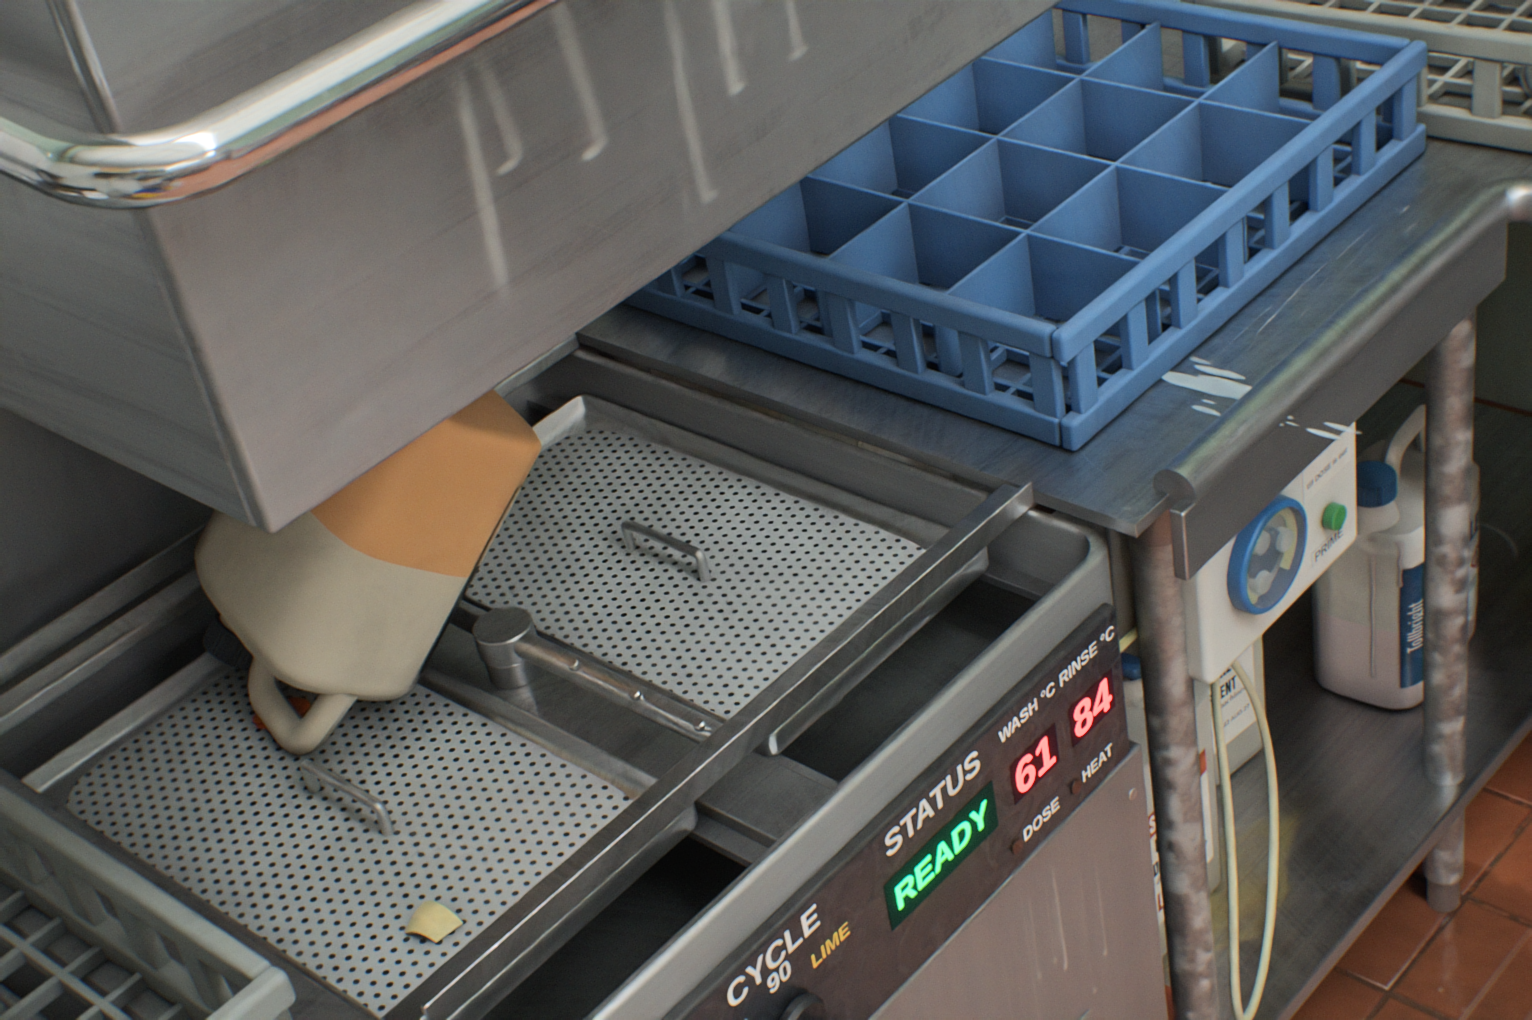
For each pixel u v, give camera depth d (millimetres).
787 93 1110
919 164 1920
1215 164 1857
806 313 1830
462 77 952
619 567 1696
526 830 1473
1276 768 2280
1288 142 1721
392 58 840
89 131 853
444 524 1501
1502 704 2304
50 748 1671
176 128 796
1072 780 1564
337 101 826
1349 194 1797
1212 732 2222
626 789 1490
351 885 1459
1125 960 1738
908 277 1807
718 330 1817
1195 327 1678
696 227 1089
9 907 1384
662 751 1503
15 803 1320
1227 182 1859
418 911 1418
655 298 1853
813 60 1117
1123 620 1736
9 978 1450
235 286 897
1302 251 1767
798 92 1115
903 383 1693
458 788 1519
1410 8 2074
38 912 1390
